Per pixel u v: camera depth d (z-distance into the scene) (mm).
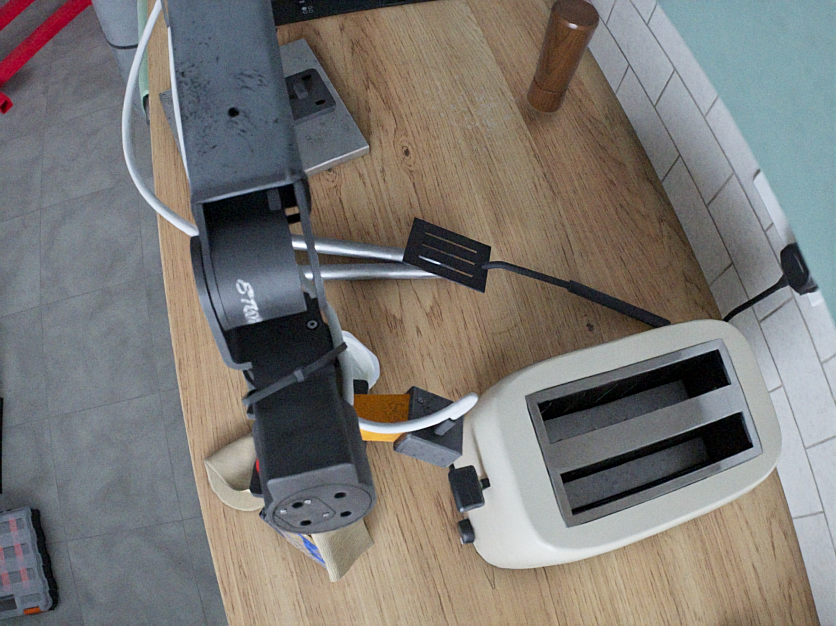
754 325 667
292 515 335
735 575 619
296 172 315
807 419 597
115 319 1641
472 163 785
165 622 1372
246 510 621
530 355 699
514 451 470
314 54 840
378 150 785
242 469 630
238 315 321
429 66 841
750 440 481
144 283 1683
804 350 586
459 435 435
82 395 1560
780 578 617
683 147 722
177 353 678
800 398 605
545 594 608
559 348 704
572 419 552
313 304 381
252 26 327
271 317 334
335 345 378
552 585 612
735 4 166
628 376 495
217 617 1388
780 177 172
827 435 567
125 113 438
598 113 829
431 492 641
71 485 1473
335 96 794
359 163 776
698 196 719
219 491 625
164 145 775
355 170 772
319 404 333
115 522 1450
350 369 386
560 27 658
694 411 486
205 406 660
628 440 475
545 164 791
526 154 795
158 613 1378
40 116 1881
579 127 817
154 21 441
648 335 509
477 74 840
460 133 801
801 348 591
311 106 774
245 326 371
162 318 1650
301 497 323
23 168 1803
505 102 825
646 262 750
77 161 1818
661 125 755
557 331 711
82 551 1415
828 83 140
